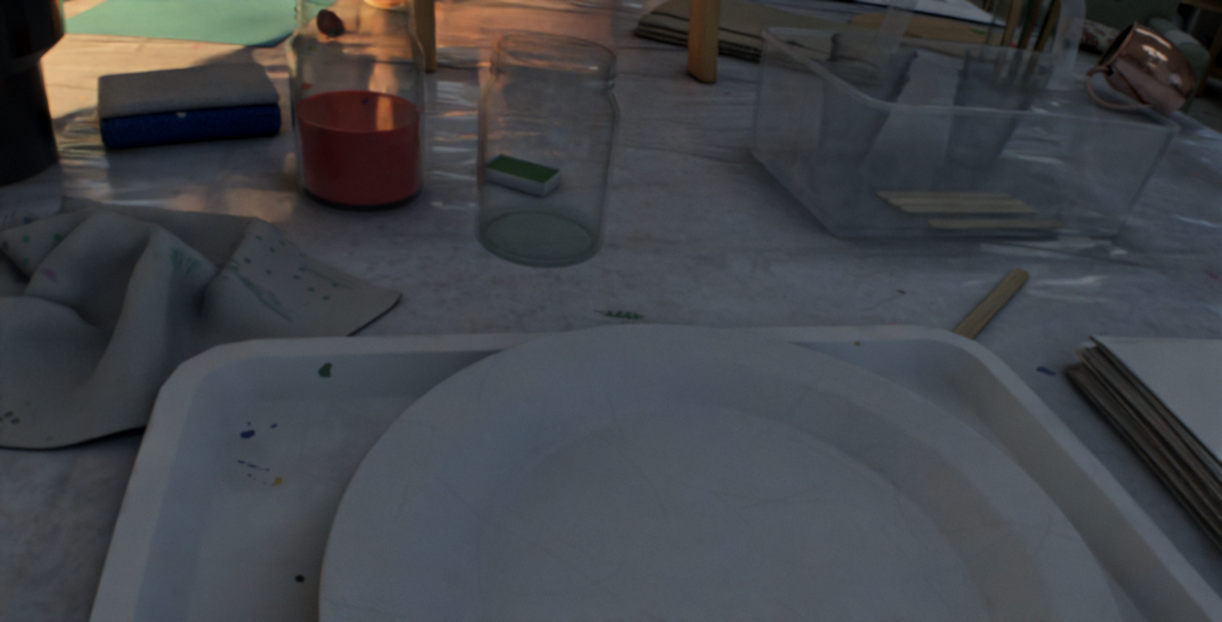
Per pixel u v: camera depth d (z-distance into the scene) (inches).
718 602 8.85
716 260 17.87
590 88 27.34
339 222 17.09
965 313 17.23
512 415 10.50
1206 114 172.91
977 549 9.73
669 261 17.54
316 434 11.39
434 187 19.18
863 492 10.63
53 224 13.05
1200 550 11.78
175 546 9.02
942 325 16.66
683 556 9.33
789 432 11.43
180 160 18.66
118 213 14.33
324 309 14.20
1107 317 17.96
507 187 19.74
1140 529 10.91
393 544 8.34
